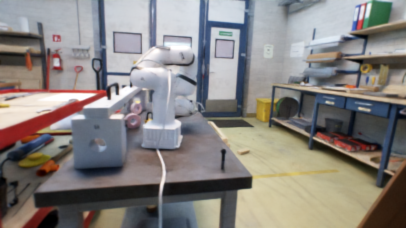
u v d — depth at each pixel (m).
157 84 0.683
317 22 3.569
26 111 0.819
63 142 1.326
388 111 1.820
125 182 0.470
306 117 3.836
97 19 3.681
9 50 3.176
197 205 1.542
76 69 3.770
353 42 2.891
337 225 1.399
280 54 4.544
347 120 2.976
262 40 4.398
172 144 0.677
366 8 2.392
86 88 3.865
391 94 1.858
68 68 3.740
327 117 3.340
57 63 3.588
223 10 4.120
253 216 1.447
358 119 2.810
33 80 3.495
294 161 2.393
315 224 1.396
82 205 0.483
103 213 1.417
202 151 0.673
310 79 3.735
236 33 4.261
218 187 0.509
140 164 0.563
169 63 0.876
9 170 0.960
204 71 4.238
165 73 0.682
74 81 3.800
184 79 0.890
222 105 4.487
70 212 0.475
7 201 0.747
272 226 1.360
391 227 1.309
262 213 1.481
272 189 1.795
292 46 4.264
